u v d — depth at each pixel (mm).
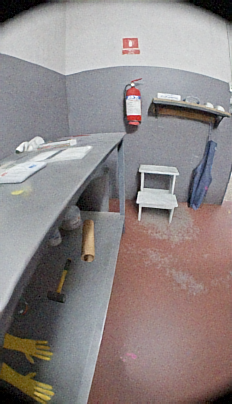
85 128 1430
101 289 707
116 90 1138
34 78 658
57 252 928
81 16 492
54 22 428
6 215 155
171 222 1470
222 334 470
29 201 182
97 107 1275
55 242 965
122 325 677
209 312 643
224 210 1578
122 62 922
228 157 1310
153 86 1055
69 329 496
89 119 1364
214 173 1474
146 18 489
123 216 1242
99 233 1082
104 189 1412
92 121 1375
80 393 202
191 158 1441
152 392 262
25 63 492
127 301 824
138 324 676
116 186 1807
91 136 795
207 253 1079
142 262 1091
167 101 959
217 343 430
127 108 1138
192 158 1438
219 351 376
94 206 1463
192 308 706
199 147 1345
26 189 218
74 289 701
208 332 521
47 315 546
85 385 242
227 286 767
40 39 455
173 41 646
